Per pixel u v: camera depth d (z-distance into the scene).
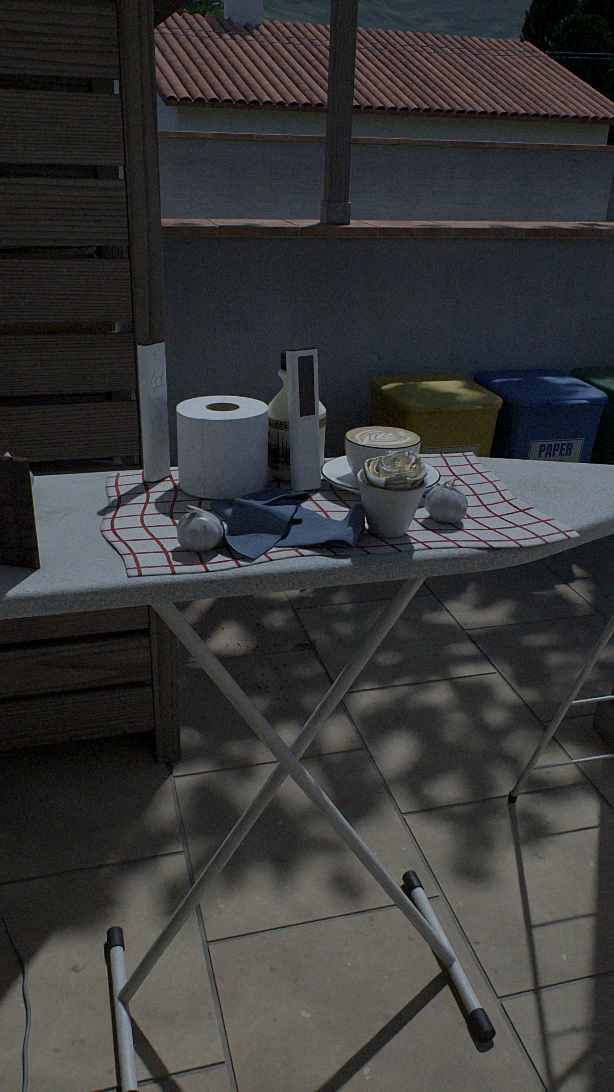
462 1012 1.441
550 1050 1.386
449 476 1.201
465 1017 1.433
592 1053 1.384
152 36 1.379
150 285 1.536
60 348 1.543
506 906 1.643
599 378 3.117
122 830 1.788
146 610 1.806
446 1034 1.405
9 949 1.523
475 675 2.346
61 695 1.850
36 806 1.843
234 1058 1.358
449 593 2.755
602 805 1.901
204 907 1.619
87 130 1.411
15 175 2.202
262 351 3.071
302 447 1.104
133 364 1.588
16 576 0.900
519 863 1.742
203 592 0.919
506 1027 1.420
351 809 1.865
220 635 2.484
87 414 1.604
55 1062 1.343
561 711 1.660
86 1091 1.304
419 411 2.759
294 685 2.273
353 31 2.778
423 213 6.335
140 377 1.090
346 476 1.155
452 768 1.996
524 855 1.761
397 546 0.991
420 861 1.738
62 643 1.799
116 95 1.402
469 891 1.673
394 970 1.509
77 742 2.037
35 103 1.377
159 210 1.489
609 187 6.622
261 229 2.877
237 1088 1.317
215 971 1.496
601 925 1.611
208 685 2.261
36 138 1.397
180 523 0.956
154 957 1.388
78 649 1.803
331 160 2.925
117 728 1.909
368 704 2.208
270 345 3.069
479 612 2.652
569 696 1.627
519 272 3.198
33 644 1.807
